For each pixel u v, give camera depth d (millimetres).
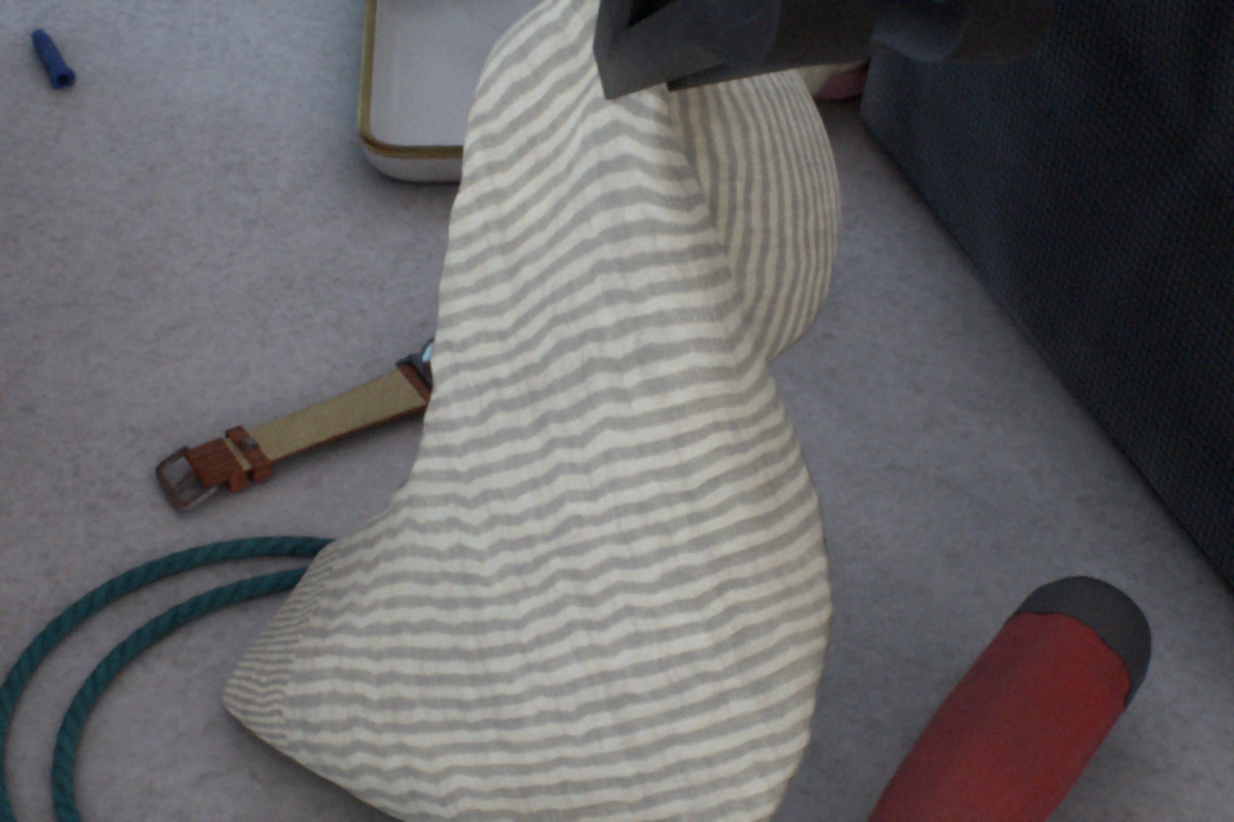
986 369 622
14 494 576
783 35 321
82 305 635
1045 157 592
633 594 426
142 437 594
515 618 446
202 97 715
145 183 679
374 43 713
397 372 606
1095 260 577
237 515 572
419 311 636
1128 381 574
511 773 457
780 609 423
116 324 629
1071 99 573
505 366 430
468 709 460
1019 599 556
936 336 633
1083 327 591
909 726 524
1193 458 552
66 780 501
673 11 352
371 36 713
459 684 461
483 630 453
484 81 409
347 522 571
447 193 679
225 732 518
